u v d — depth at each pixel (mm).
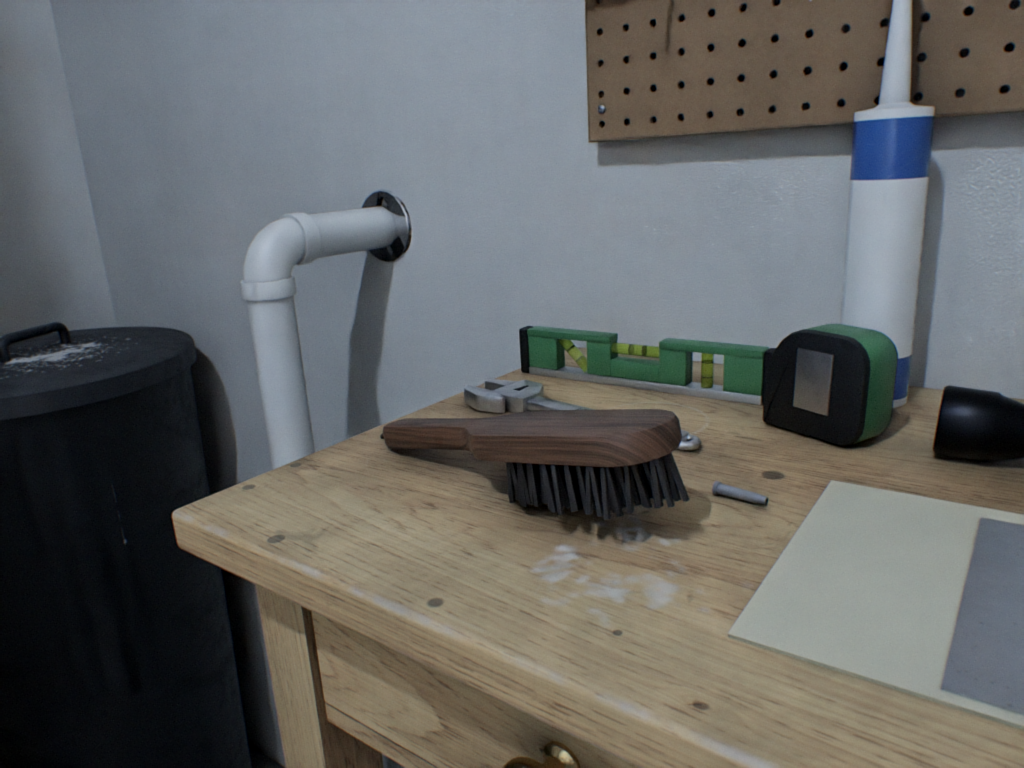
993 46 496
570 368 675
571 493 382
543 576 356
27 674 1005
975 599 315
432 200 855
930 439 488
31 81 1244
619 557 368
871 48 538
